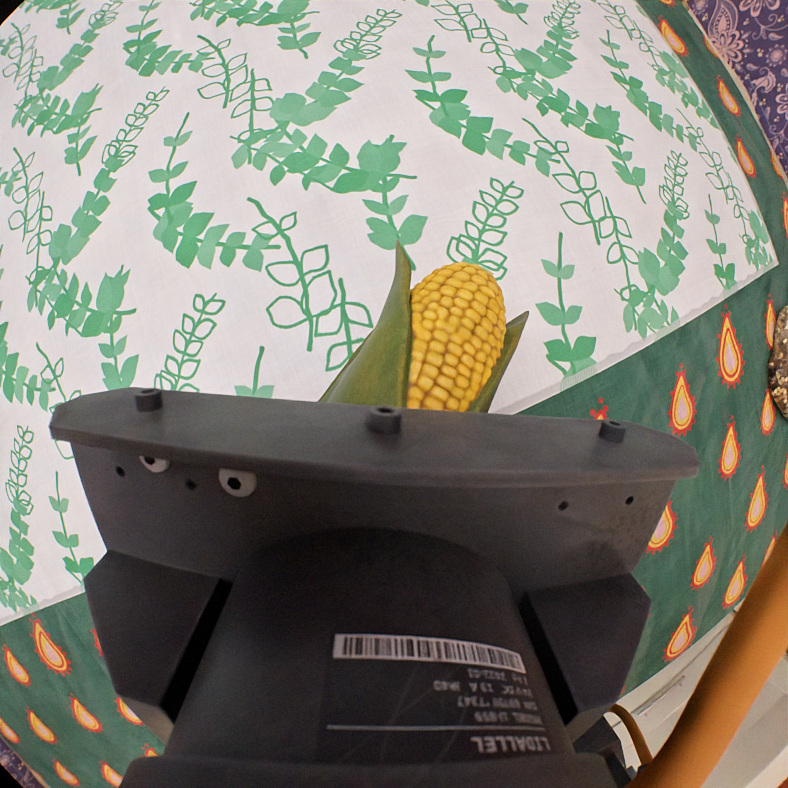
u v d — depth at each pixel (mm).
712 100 172
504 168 155
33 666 135
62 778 138
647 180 165
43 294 130
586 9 156
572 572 56
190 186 139
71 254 132
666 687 732
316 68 141
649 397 170
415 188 151
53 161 125
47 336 132
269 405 50
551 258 160
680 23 167
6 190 121
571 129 158
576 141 159
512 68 153
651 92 164
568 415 165
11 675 132
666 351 171
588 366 164
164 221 138
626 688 185
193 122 136
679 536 179
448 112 151
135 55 126
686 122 168
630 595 53
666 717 648
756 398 184
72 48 118
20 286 128
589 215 161
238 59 135
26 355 131
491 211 156
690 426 175
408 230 152
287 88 141
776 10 115
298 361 150
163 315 141
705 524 182
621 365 167
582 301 162
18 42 109
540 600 54
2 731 130
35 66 114
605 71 159
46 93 118
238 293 145
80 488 139
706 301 173
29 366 131
